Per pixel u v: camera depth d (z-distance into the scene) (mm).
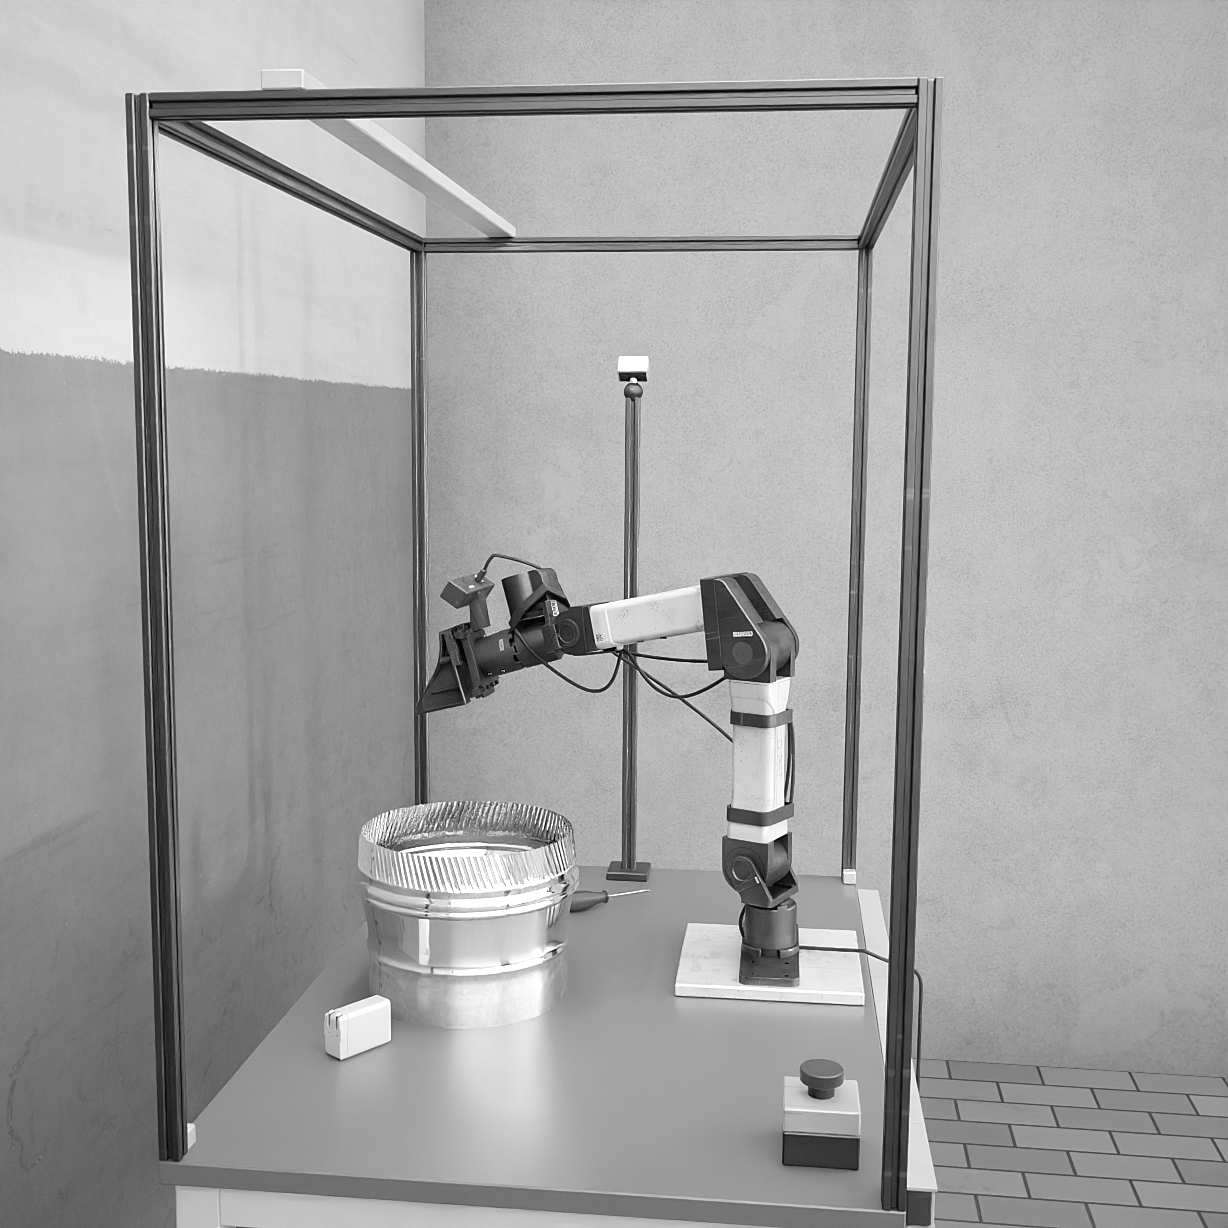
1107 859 3256
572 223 3246
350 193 2754
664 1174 1304
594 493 3311
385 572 3041
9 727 1618
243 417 2262
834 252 3178
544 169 3240
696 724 3344
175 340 2014
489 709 3405
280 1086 1472
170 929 1292
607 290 3253
